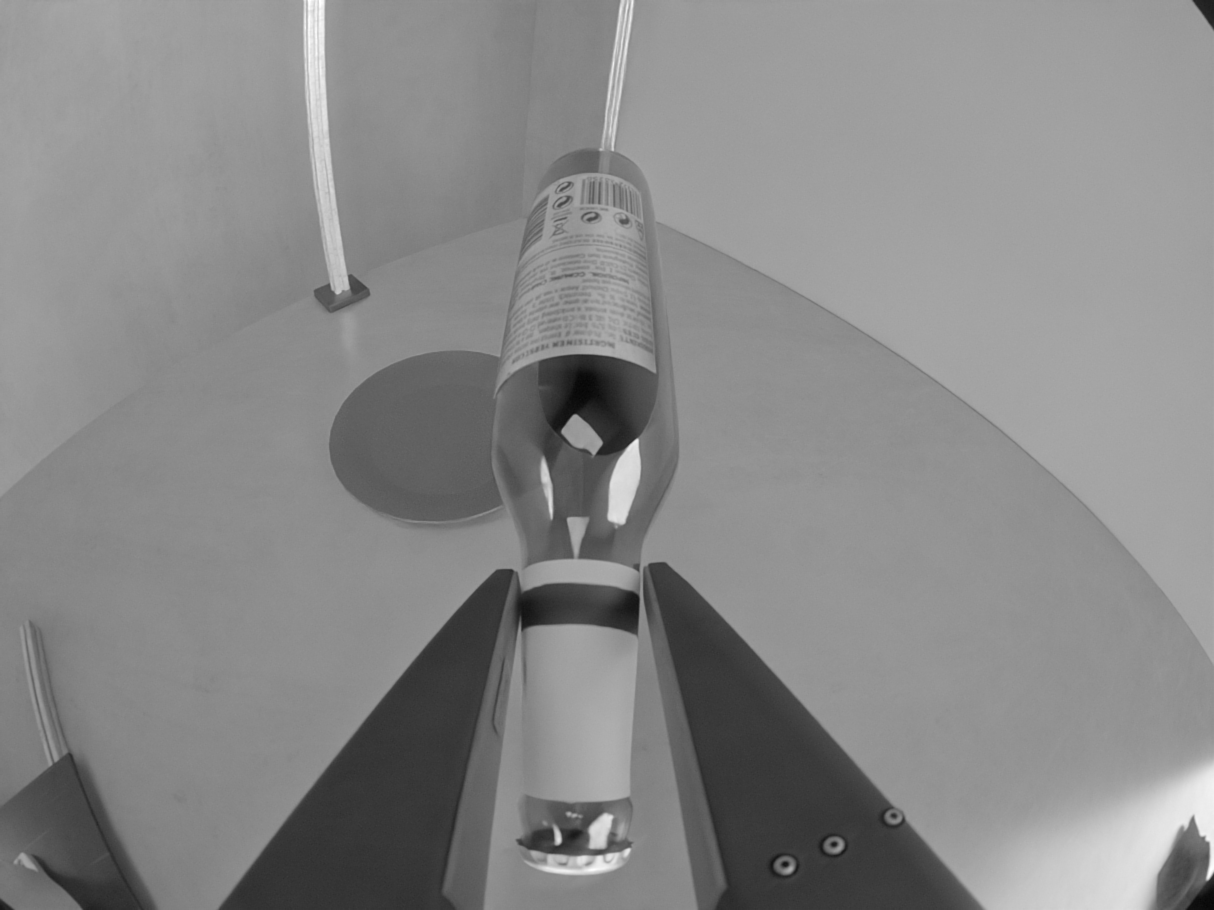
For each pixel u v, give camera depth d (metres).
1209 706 0.226
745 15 0.514
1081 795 0.225
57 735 0.175
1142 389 0.365
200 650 0.281
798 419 0.523
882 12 0.387
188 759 0.223
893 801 0.262
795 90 0.545
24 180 0.366
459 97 1.085
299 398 0.466
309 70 0.363
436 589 0.353
